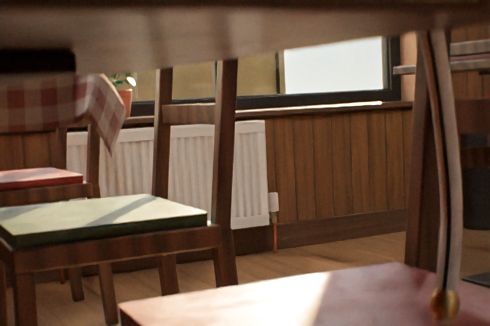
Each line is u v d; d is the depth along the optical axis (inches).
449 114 21.82
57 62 18.80
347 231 143.22
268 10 12.45
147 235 57.11
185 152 124.97
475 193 145.61
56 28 13.47
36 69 18.60
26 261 53.64
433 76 21.41
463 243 134.97
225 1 12.01
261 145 130.58
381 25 16.47
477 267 117.16
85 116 51.07
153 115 133.83
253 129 129.51
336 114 141.25
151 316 31.87
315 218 141.04
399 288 34.40
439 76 21.35
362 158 144.18
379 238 143.07
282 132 136.98
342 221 142.62
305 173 139.45
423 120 38.71
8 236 55.62
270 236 136.75
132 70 36.25
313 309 31.76
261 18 13.52
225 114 59.13
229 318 31.06
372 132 144.68
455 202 22.58
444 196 22.66
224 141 59.25
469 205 146.72
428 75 21.55
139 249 56.91
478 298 32.22
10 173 100.59
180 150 124.66
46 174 96.79
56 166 106.48
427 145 38.68
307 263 125.54
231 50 23.31
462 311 30.50
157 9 11.63
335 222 142.02
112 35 15.56
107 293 96.04
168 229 58.17
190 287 113.73
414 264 39.14
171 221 58.16
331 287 35.14
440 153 22.33
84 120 51.30
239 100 140.25
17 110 46.71
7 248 54.76
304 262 126.38
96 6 11.20
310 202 140.28
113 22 12.91
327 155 141.06
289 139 137.65
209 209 127.29
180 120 68.45
